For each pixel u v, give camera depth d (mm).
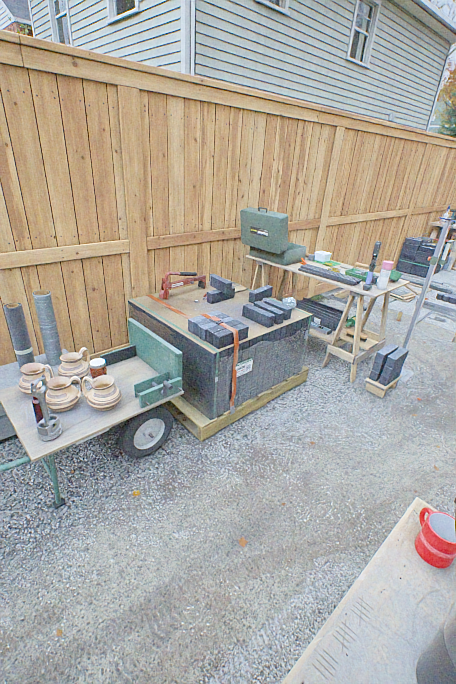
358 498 1867
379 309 4640
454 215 7034
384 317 2961
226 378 2109
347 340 2940
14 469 1897
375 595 746
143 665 1210
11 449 2027
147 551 1555
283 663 1239
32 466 1930
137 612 1347
